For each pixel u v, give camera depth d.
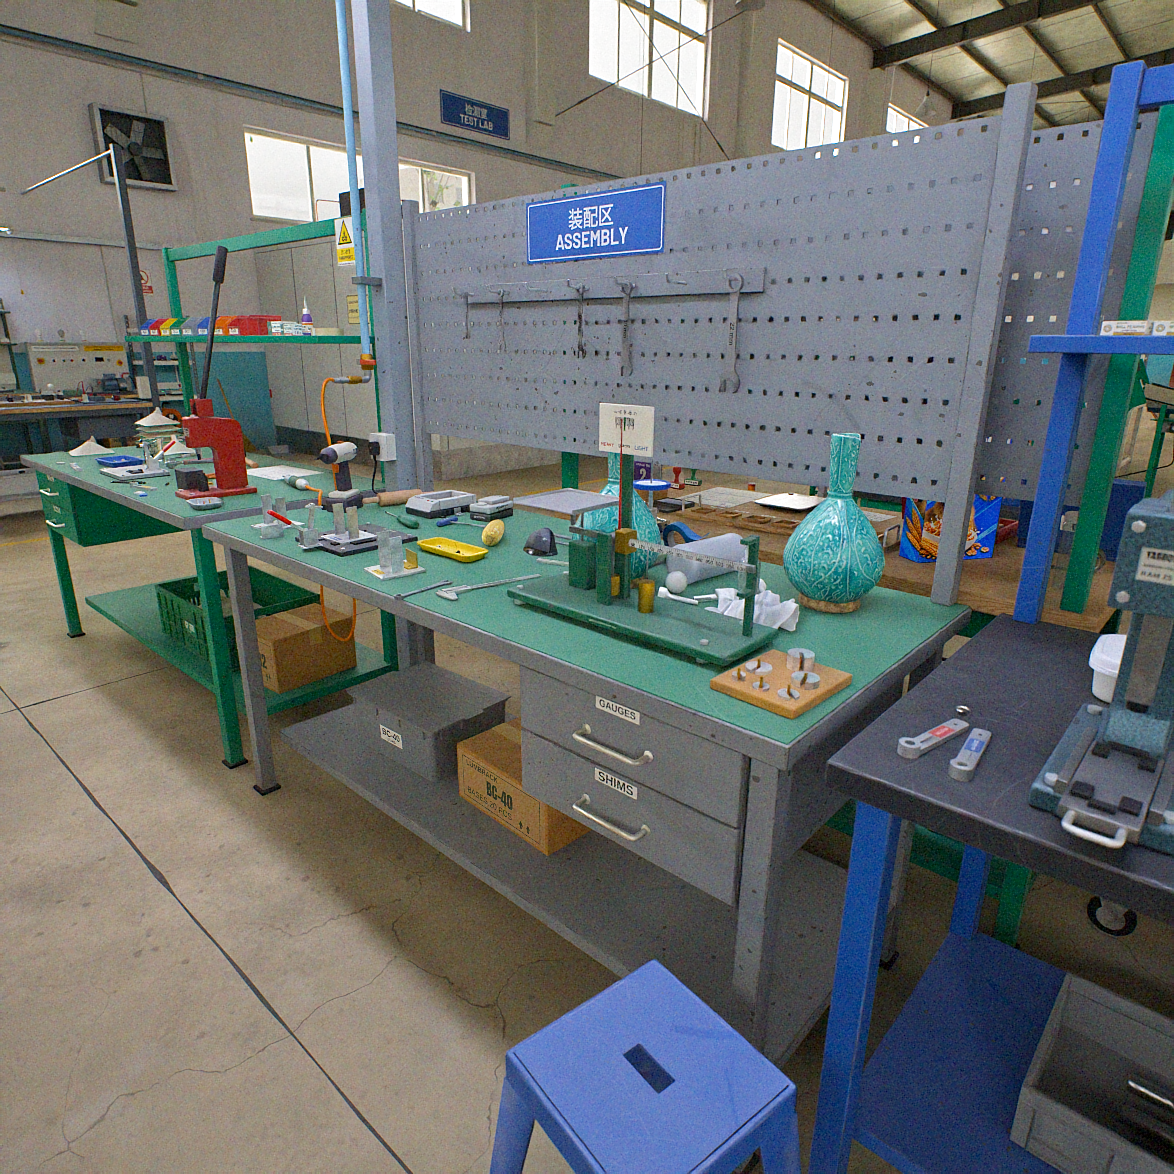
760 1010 1.182
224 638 2.394
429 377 2.453
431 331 2.396
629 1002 1.078
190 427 2.405
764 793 1.065
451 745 2.127
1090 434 1.407
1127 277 1.304
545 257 2.013
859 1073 1.097
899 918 1.713
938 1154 1.153
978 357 1.367
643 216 1.785
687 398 1.815
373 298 2.464
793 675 1.114
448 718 2.123
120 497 2.540
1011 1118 1.207
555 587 1.499
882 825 0.953
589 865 1.790
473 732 2.184
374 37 2.219
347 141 2.261
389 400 2.527
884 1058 1.309
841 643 1.310
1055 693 1.127
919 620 1.423
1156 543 0.767
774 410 1.671
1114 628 1.959
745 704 1.085
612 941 1.563
